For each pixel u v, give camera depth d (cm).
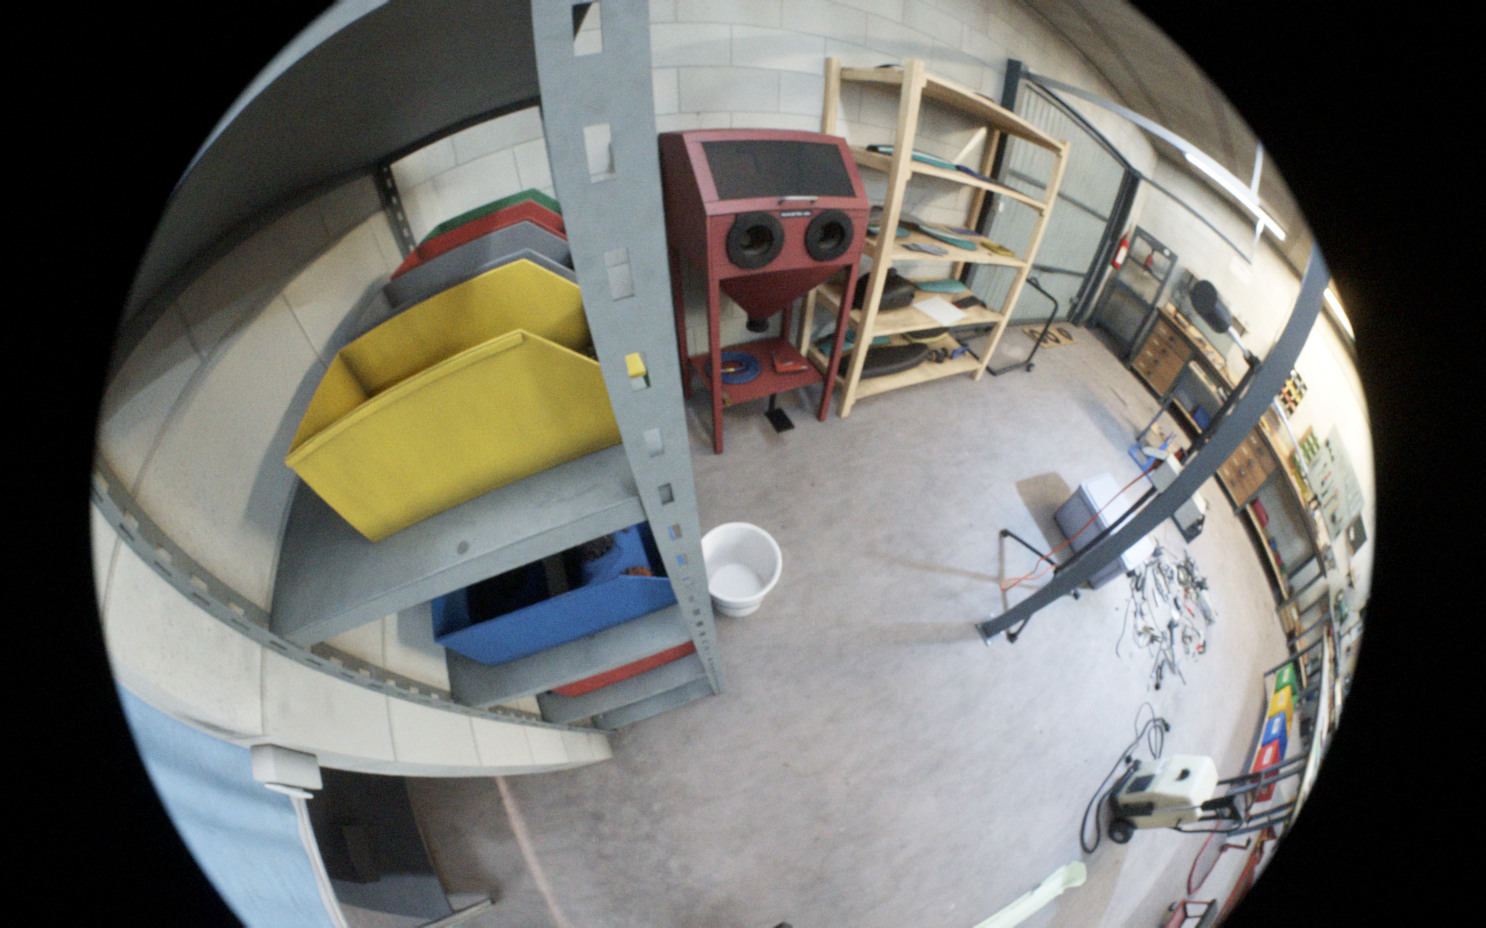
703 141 83.6
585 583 58.2
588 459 26.8
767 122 103.1
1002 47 62.8
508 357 18.5
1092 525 137.1
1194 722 86.6
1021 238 194.6
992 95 93.3
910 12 55.5
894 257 124.5
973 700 120.0
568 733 87.4
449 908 55.7
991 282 225.2
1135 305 248.5
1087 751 99.3
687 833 98.9
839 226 109.4
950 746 111.4
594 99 7.2
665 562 33.2
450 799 95.5
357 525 20.6
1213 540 149.7
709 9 55.2
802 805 104.2
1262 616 101.6
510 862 85.6
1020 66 67.1
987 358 206.0
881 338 210.9
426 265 29.6
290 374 25.7
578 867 88.7
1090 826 78.7
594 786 106.4
